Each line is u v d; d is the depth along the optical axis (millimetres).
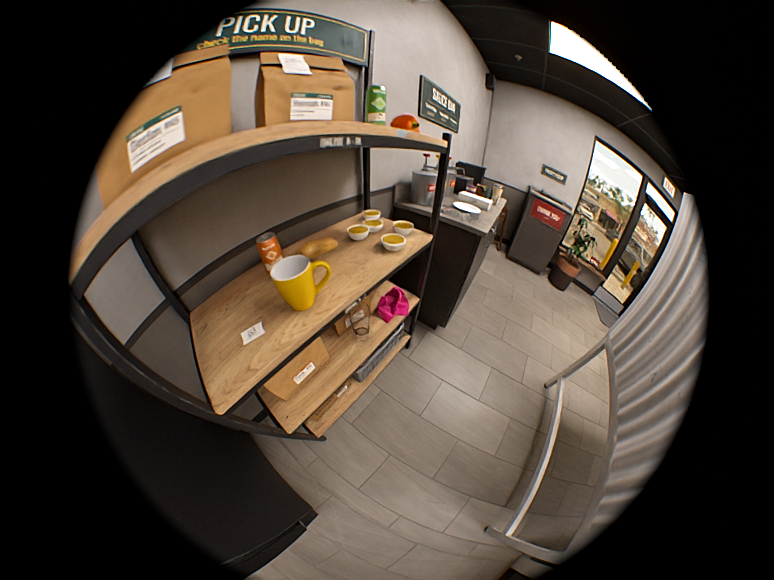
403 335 1190
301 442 797
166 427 170
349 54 241
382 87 274
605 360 1054
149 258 174
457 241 909
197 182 91
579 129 778
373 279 478
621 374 303
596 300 1828
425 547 298
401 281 1373
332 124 175
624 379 271
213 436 402
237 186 350
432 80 593
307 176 527
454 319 1547
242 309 380
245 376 263
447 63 530
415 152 912
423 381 1153
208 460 252
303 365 545
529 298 1779
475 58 603
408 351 1320
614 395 299
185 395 141
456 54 485
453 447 819
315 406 537
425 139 345
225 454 375
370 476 694
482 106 1255
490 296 1774
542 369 1147
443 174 511
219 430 481
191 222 277
